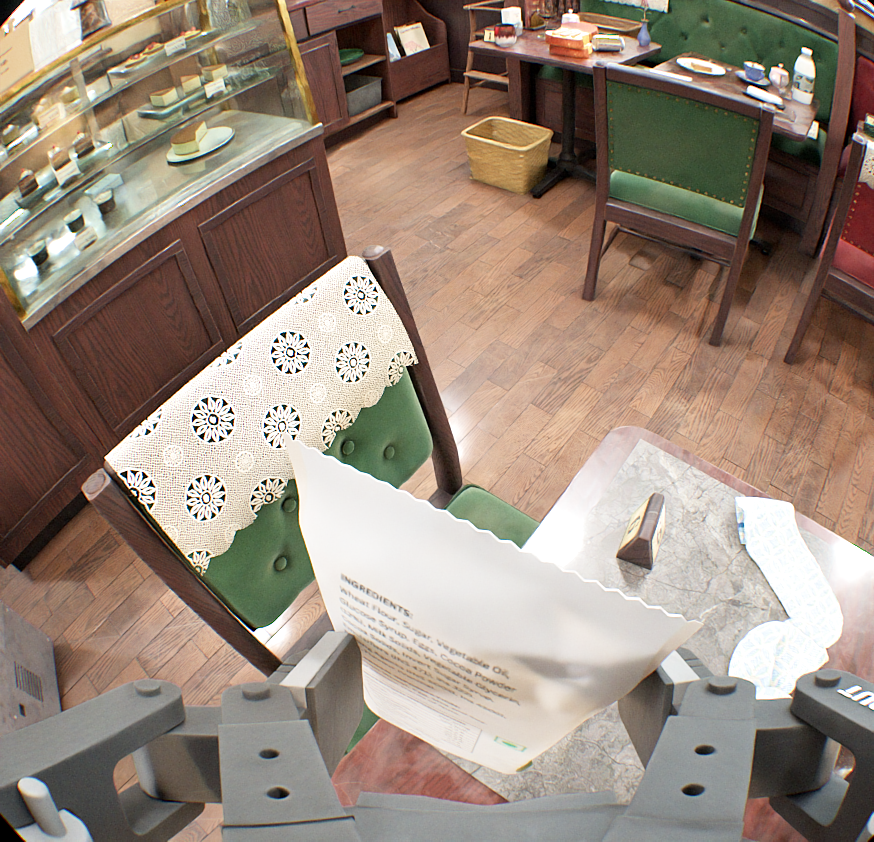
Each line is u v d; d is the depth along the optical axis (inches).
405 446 33.43
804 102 60.69
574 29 73.08
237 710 3.08
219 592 26.75
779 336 66.68
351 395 28.83
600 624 3.62
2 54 31.12
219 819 37.21
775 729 2.72
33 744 2.06
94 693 44.39
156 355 58.10
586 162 98.78
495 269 78.91
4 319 41.06
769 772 2.69
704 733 2.25
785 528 23.12
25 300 44.92
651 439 27.82
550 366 66.34
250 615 28.12
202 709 3.41
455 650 4.14
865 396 59.04
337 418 28.11
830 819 2.11
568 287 75.24
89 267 46.41
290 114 97.13
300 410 26.33
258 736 2.42
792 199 77.84
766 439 56.89
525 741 4.82
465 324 72.10
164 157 61.55
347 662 4.55
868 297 51.44
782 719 2.81
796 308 69.91
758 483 53.59
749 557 23.04
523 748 5.11
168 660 46.94
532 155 87.31
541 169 92.06
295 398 26.16
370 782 18.84
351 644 4.73
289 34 52.20
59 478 53.22
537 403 62.96
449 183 96.31
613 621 3.51
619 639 3.58
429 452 35.31
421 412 34.02
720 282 74.15
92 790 2.16
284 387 25.78
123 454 21.46
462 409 63.34
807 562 22.23
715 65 67.25
